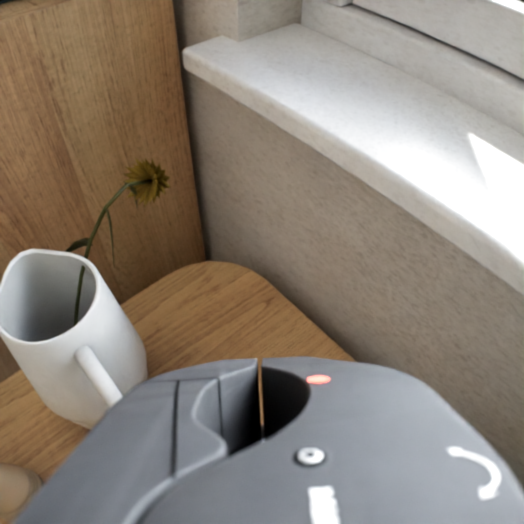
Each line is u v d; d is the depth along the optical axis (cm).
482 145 32.8
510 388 38.5
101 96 46.2
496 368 38.8
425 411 7.3
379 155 31.6
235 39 43.1
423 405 7.5
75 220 53.6
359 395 8.2
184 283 58.9
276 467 5.9
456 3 33.9
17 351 32.4
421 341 45.6
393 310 46.7
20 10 36.5
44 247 52.6
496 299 34.9
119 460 6.1
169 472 5.8
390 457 5.9
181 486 5.5
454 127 34.2
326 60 40.8
